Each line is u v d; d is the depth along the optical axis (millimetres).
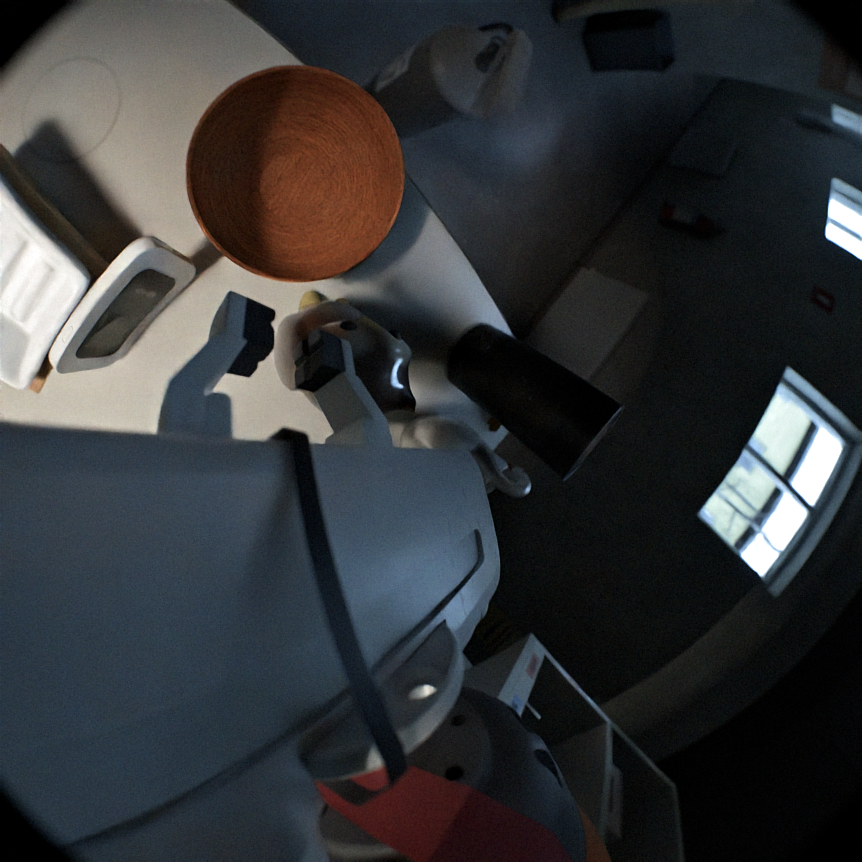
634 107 822
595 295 1530
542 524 1543
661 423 1248
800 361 709
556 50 457
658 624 982
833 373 544
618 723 864
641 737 740
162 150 55
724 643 708
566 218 1348
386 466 70
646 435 1291
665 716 725
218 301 136
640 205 1447
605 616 1173
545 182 1072
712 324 1103
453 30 155
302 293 172
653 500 1196
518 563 1564
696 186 1126
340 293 190
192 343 140
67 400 86
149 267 75
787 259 710
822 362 599
